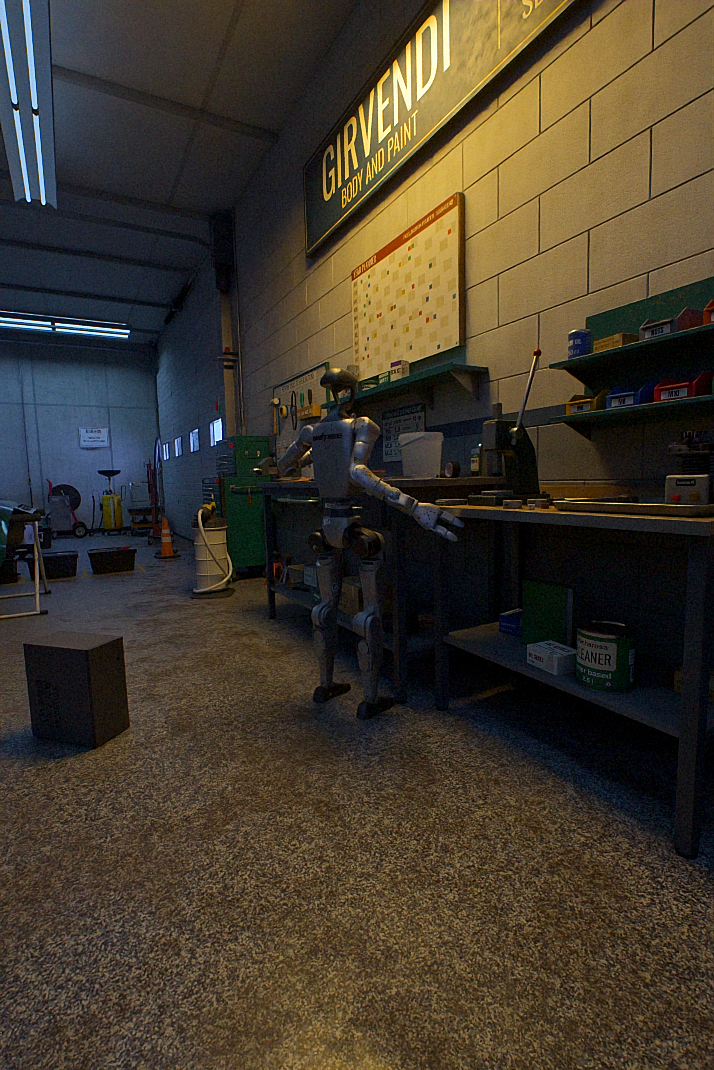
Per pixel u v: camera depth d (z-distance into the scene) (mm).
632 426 1708
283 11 3005
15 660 2691
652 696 1376
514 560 2137
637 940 981
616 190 1690
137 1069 783
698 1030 815
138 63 3349
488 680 2270
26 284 6970
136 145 4175
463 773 1562
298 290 3959
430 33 2345
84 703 1758
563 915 1044
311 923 1043
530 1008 861
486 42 2058
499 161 2117
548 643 1651
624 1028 823
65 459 9624
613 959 944
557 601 1675
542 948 972
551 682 1511
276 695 2172
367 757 1668
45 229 5495
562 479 1970
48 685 1803
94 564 5256
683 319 1390
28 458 9293
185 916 1067
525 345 2075
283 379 4361
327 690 2107
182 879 1168
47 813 1417
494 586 2255
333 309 3486
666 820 1321
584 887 1114
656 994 876
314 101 3505
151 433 10322
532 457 1864
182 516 8548
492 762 1618
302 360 3991
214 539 4044
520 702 2041
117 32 3108
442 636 1952
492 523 2233
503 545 2268
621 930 1004
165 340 9020
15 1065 790
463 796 1449
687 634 1149
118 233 5640
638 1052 787
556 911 1054
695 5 1438
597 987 892
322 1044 814
